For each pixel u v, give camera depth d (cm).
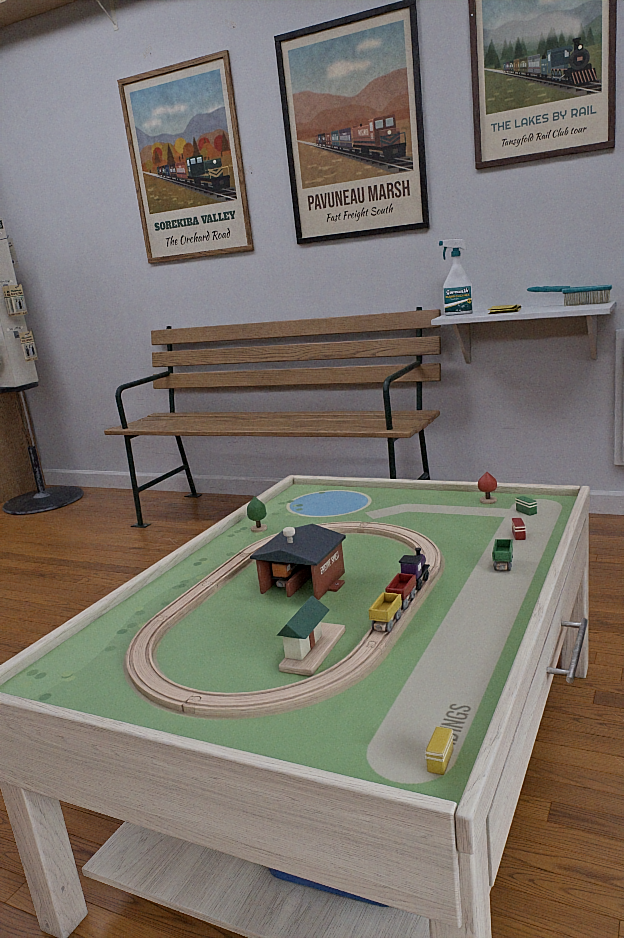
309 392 318.5
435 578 135.4
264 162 294.7
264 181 297.2
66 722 101.7
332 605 129.6
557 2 233.4
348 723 96.5
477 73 249.1
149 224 327.3
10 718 107.6
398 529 157.9
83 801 105.9
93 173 332.8
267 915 111.8
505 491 175.7
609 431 267.9
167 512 337.7
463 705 97.5
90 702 108.2
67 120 330.1
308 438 326.0
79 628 130.9
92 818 149.9
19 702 106.4
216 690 107.5
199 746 91.9
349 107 272.5
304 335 303.0
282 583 137.3
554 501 167.0
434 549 146.2
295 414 303.0
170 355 335.1
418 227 274.0
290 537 133.7
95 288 352.9
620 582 222.7
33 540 320.8
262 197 299.8
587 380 265.8
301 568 139.3
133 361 356.5
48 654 123.9
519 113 248.1
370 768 87.6
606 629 197.8
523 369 274.7
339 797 82.9
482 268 269.9
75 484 399.7
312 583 139.3
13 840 146.4
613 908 117.0
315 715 99.0
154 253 330.9
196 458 358.0
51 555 300.3
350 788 81.9
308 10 268.8
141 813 100.6
